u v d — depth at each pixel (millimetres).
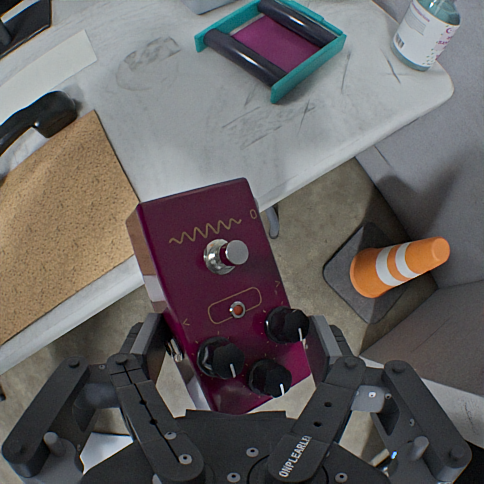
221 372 129
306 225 1128
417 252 698
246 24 430
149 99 399
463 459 60
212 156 381
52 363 1014
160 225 143
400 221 1129
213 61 412
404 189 1003
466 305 756
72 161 376
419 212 988
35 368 1006
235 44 378
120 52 419
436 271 1052
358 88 405
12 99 406
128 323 1054
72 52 422
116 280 350
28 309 336
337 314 1066
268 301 162
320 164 381
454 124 644
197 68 409
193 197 152
